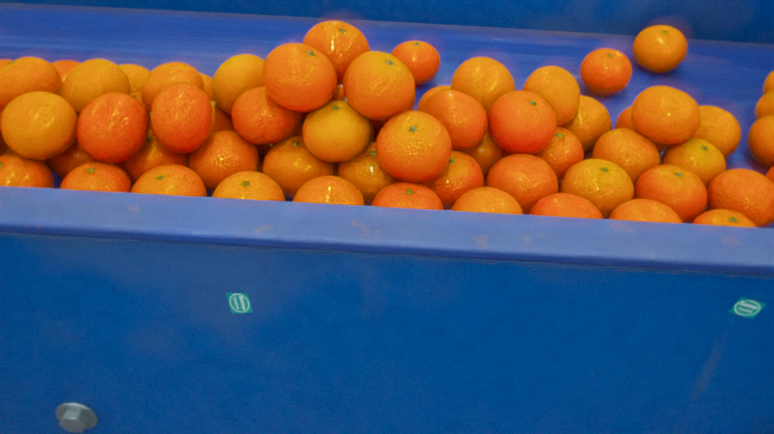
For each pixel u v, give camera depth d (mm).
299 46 554
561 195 554
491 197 546
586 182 576
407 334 453
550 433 510
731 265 404
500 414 499
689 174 584
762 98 716
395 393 489
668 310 432
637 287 421
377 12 908
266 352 468
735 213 550
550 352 458
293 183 584
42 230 406
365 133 570
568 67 828
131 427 524
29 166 558
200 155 587
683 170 588
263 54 822
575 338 449
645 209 543
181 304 444
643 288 421
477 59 638
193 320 452
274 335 458
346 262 417
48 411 517
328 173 596
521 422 503
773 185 582
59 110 556
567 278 419
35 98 556
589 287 422
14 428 532
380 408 499
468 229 415
